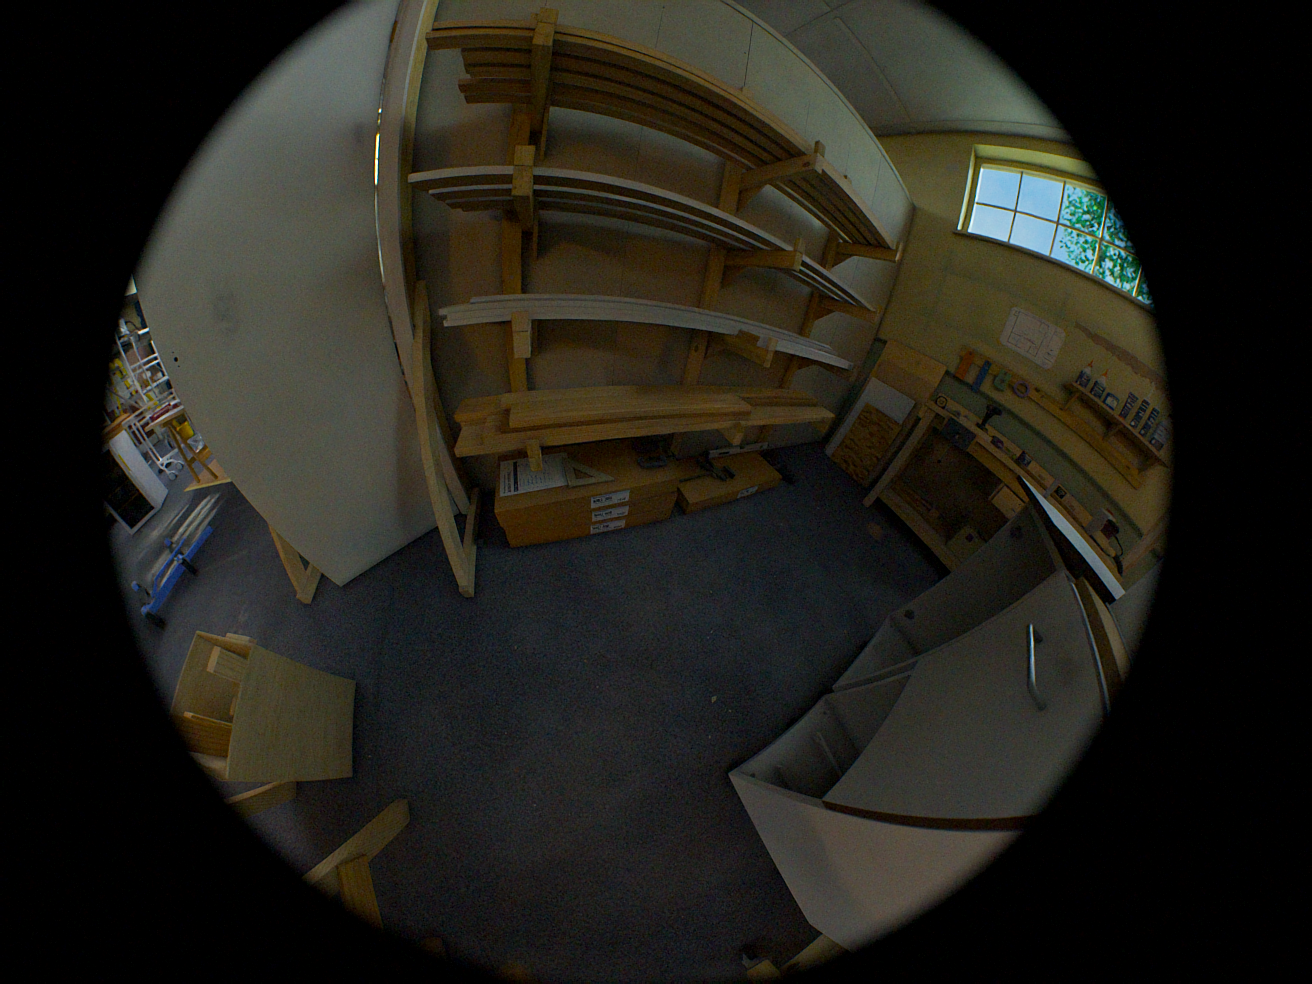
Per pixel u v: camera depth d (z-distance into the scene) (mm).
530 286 707
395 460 677
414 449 730
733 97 240
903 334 1285
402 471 714
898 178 609
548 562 926
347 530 564
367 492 610
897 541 1173
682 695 591
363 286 372
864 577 963
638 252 750
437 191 287
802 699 550
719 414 919
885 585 912
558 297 652
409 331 523
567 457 1056
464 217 478
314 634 373
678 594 890
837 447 1867
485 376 837
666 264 809
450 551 684
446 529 672
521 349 500
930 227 742
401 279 428
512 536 893
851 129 429
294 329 258
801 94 333
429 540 870
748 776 276
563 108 339
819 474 1696
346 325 382
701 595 893
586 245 681
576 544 1017
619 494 964
